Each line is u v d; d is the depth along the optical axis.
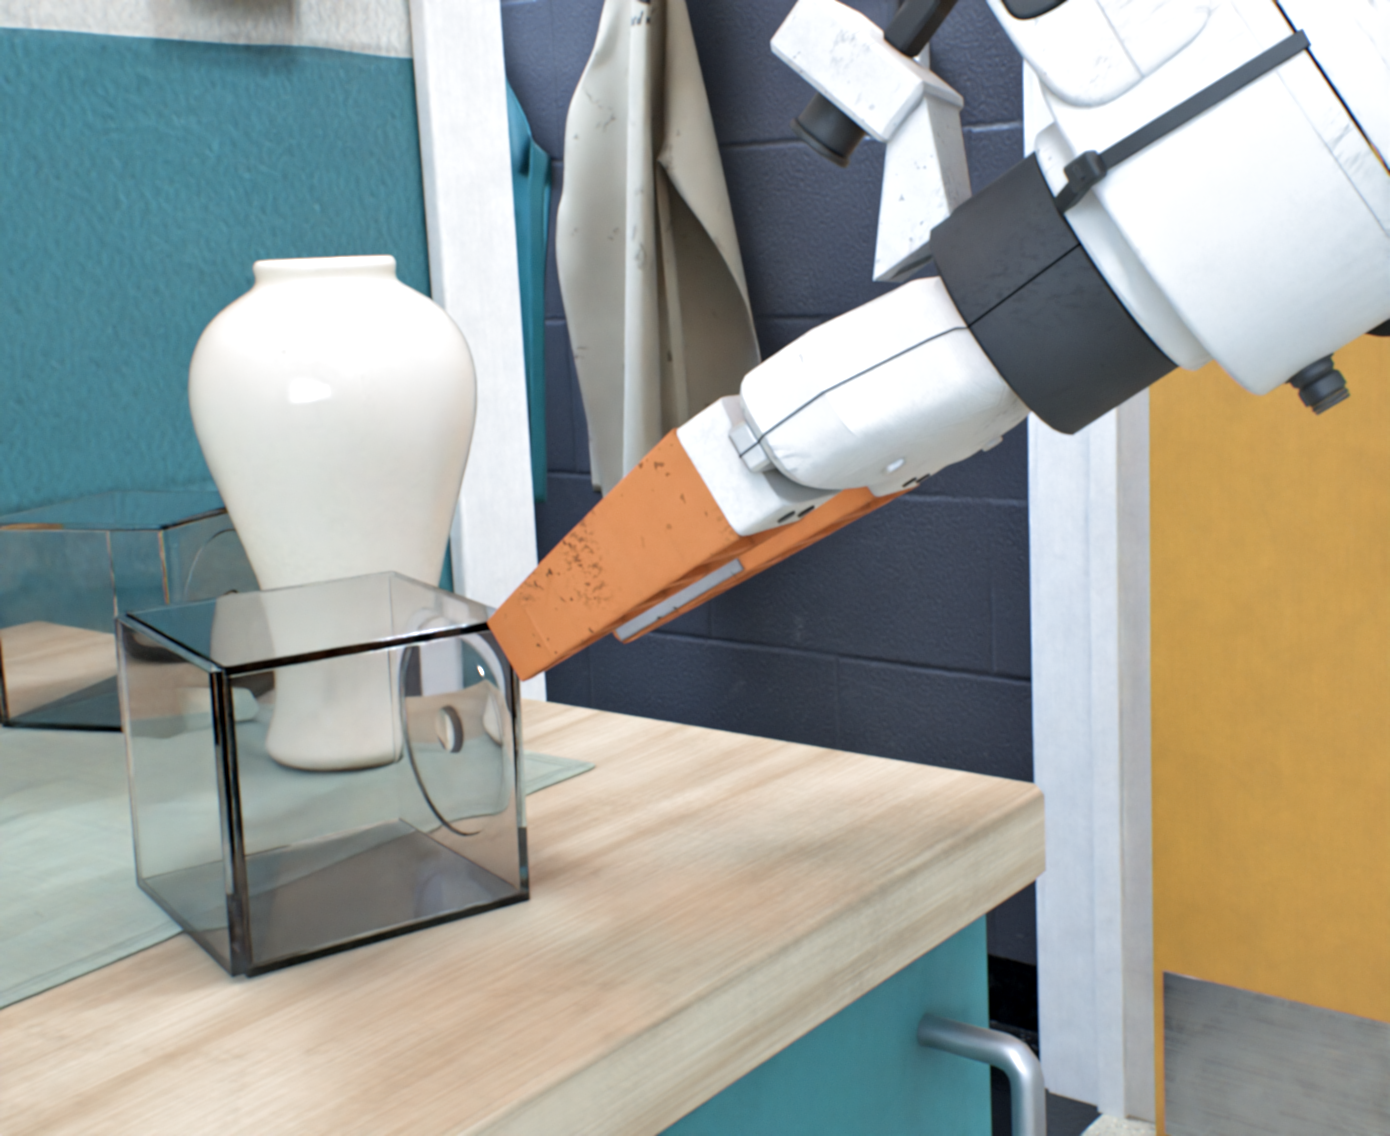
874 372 0.358
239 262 0.949
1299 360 0.374
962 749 2.302
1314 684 1.812
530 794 0.559
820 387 0.351
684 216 2.415
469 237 1.060
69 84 0.865
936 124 0.402
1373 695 1.778
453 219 1.049
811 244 2.313
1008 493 2.199
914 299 0.373
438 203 1.041
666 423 2.471
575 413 2.610
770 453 0.355
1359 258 0.351
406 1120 0.357
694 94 2.306
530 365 2.552
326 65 0.986
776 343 2.373
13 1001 0.422
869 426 0.354
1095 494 1.965
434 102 1.032
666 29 2.359
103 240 0.884
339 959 0.438
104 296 0.887
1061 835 2.076
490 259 1.075
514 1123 0.364
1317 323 0.363
